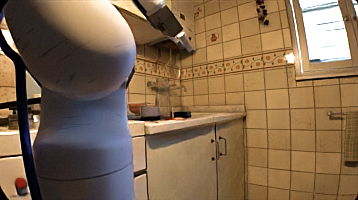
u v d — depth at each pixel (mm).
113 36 129
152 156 541
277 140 1151
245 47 1298
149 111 701
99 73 123
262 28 1223
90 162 127
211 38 1471
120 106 202
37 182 115
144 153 502
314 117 1023
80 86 121
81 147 127
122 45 133
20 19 103
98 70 122
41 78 115
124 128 180
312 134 1026
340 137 929
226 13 1392
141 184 480
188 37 1400
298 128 1076
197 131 763
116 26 132
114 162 141
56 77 114
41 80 117
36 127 351
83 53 117
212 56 1462
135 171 472
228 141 1038
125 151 154
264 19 1213
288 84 1121
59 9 111
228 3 1381
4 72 637
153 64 1380
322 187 966
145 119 701
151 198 524
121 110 202
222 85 1402
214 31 1455
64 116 166
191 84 1581
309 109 1041
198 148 762
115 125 176
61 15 111
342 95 931
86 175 124
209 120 807
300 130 1069
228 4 1381
